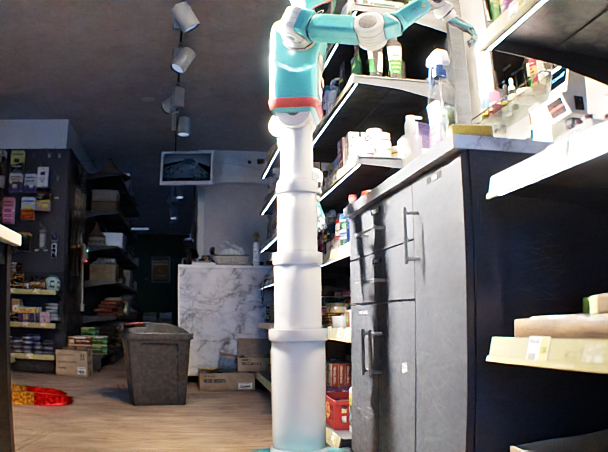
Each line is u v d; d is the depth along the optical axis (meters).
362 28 1.577
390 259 1.652
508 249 1.205
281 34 1.710
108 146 6.980
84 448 2.311
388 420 1.619
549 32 1.152
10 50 4.192
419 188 1.446
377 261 1.767
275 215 4.639
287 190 1.739
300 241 1.716
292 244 1.716
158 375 3.680
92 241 6.794
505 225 1.212
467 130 1.246
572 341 0.852
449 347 1.248
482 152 1.225
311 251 1.709
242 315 5.027
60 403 3.405
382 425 1.668
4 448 1.313
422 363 1.396
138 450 2.353
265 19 3.992
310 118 1.775
